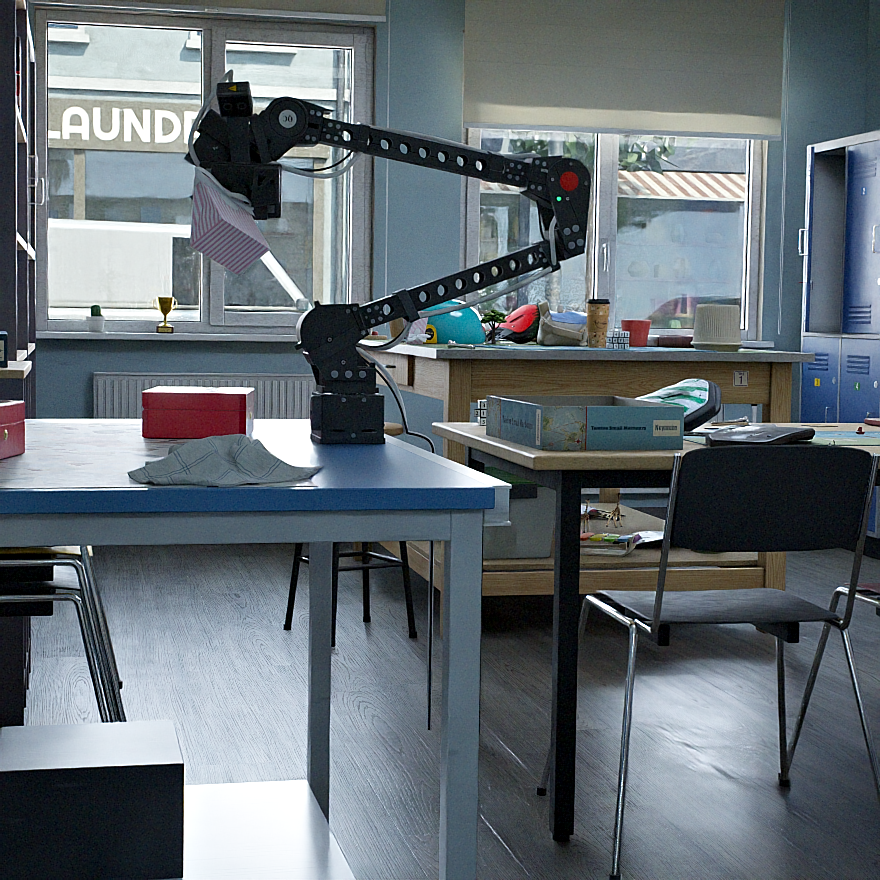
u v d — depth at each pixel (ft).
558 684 10.312
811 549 9.795
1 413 6.216
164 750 7.616
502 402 11.216
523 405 10.752
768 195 25.933
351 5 23.954
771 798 11.422
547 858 10.083
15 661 12.968
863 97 26.151
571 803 10.389
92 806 7.334
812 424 13.240
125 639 16.530
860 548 9.853
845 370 23.566
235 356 24.334
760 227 26.127
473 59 24.402
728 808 11.172
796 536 9.736
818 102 25.995
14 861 7.278
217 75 24.079
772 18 25.361
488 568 16.921
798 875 9.854
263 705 13.863
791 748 11.803
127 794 7.364
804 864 10.054
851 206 23.387
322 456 6.670
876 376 22.655
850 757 12.526
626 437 10.506
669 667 15.627
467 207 25.026
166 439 7.365
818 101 25.993
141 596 19.010
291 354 24.510
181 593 19.252
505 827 10.677
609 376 16.831
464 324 19.455
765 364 17.186
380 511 5.545
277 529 5.474
